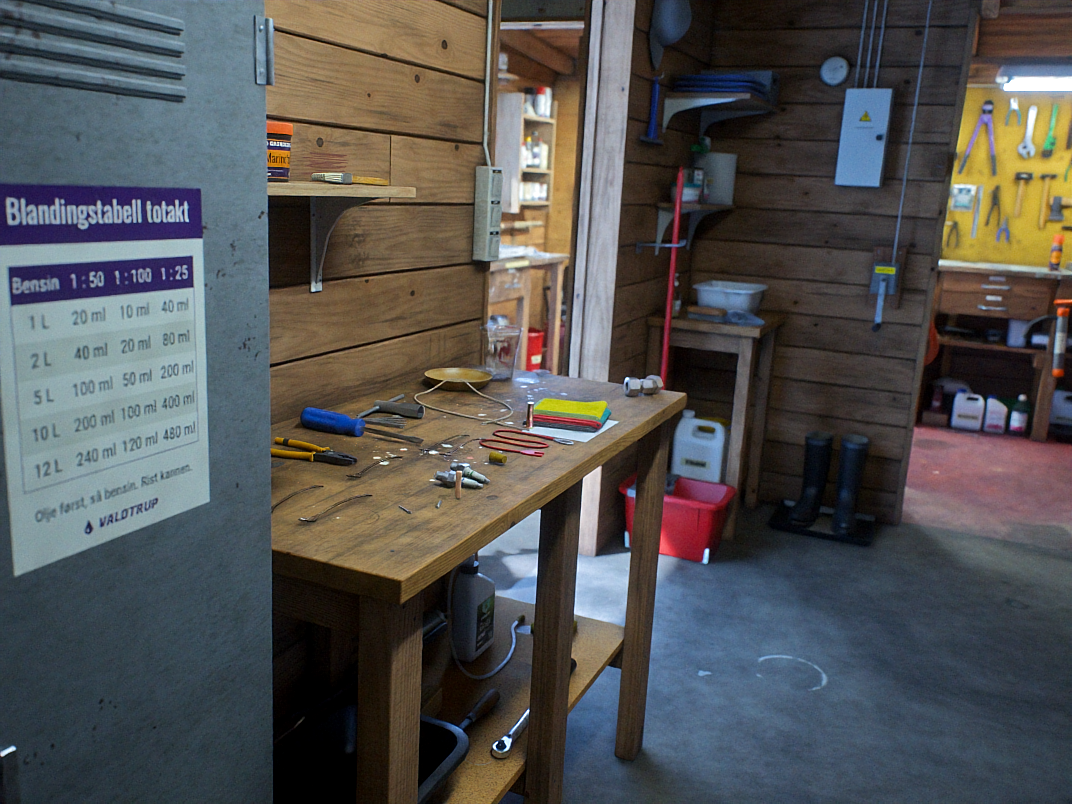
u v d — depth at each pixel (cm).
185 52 83.1
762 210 401.1
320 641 189.0
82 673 82.5
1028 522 416.7
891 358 391.7
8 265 70.7
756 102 351.4
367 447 158.9
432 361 221.2
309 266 174.8
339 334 186.3
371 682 115.4
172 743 94.0
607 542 363.8
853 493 392.8
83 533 80.3
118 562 84.3
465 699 193.8
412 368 213.4
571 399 202.4
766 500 423.9
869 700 261.7
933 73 366.2
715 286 404.7
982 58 530.9
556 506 161.8
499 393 204.3
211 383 91.6
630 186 330.0
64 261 74.9
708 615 307.9
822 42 379.8
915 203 377.0
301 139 168.0
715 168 386.8
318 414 166.6
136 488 84.9
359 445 159.8
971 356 622.7
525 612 234.1
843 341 397.8
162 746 92.8
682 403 212.3
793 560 358.2
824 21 378.2
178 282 85.9
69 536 79.1
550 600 165.8
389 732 115.8
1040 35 529.2
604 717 245.8
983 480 476.2
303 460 150.0
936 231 375.4
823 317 399.4
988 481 475.0
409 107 197.5
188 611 93.3
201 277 88.4
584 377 338.6
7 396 72.1
